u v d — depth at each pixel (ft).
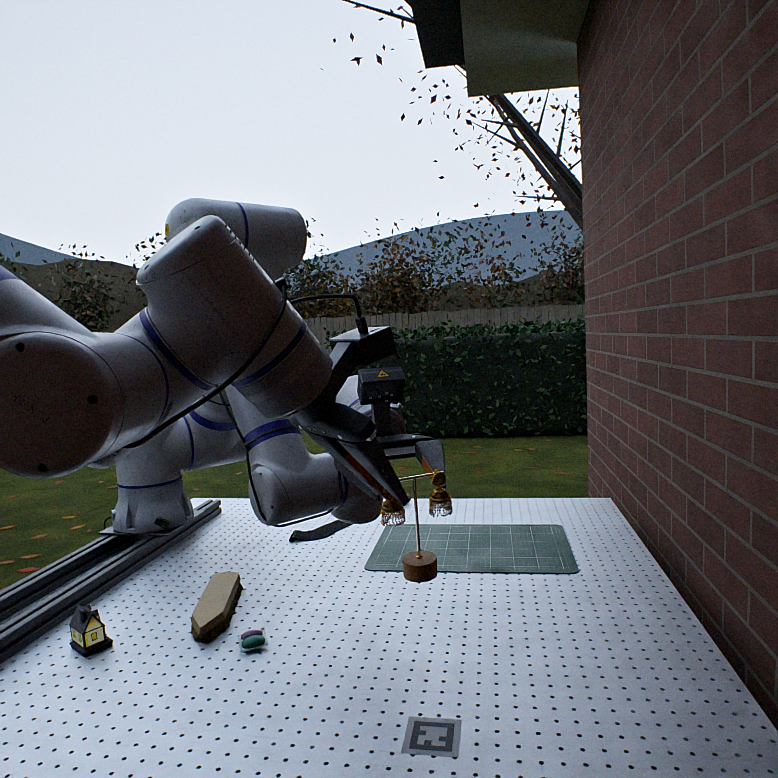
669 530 4.362
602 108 6.117
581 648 2.905
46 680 2.809
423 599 3.555
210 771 2.165
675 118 3.866
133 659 2.990
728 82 3.003
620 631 3.044
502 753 2.196
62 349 1.212
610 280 6.135
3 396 1.201
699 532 3.722
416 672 2.777
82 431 1.223
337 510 3.406
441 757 2.193
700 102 3.408
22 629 3.123
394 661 2.883
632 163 5.033
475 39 7.265
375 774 2.121
